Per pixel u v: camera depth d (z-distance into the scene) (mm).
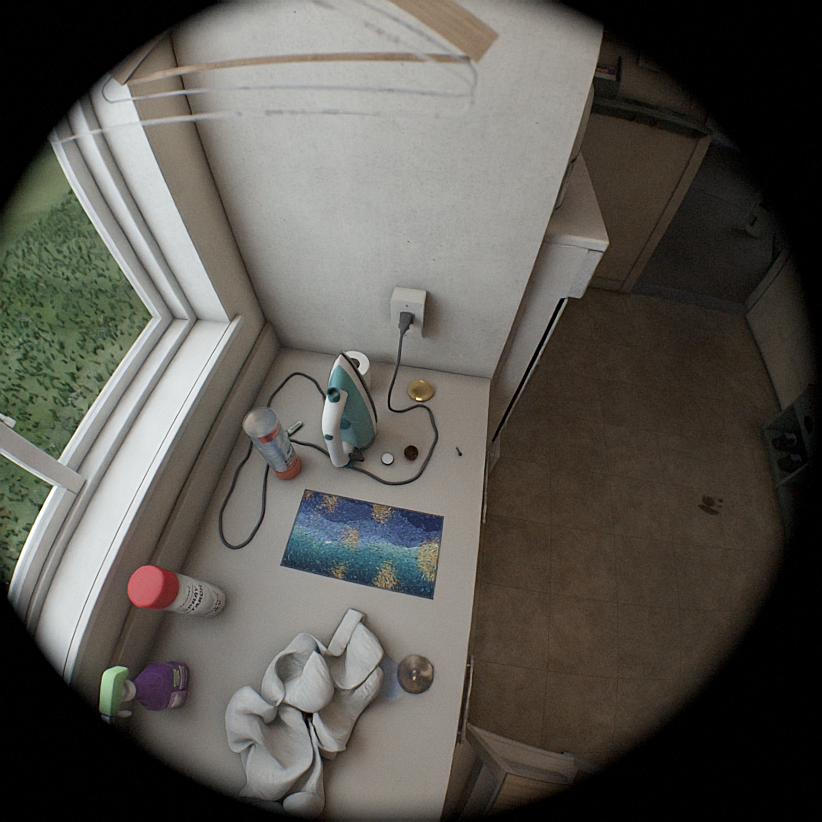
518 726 1261
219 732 597
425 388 1003
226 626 703
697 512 1693
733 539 1606
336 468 890
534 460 1870
